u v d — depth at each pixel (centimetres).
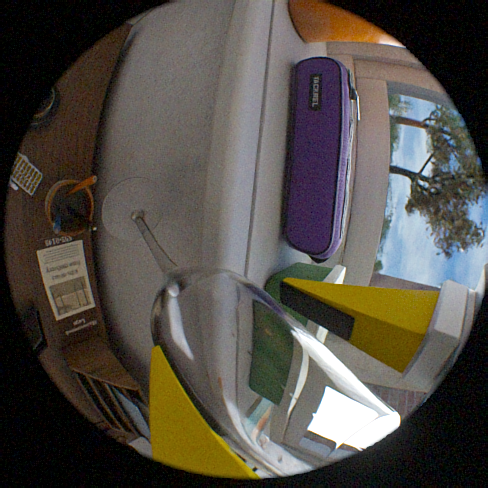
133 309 30.3
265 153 15.7
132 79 25.2
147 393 38.2
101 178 32.4
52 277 25.8
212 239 14.3
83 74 21.2
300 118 16.6
